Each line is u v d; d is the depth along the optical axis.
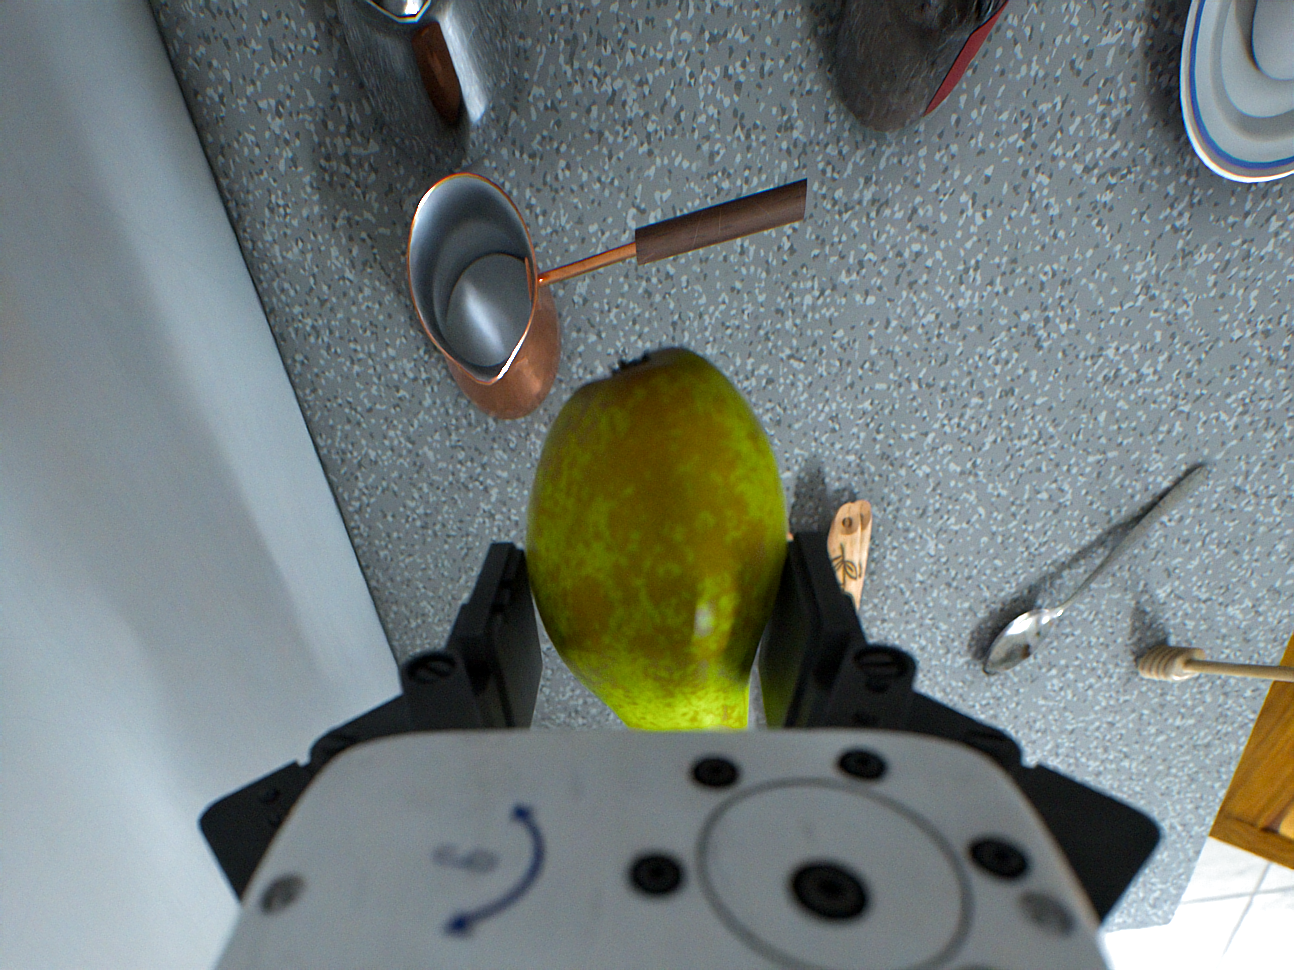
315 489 0.310
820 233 0.259
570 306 0.276
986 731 0.082
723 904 0.051
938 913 0.051
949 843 0.056
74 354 0.178
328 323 0.284
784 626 0.109
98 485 0.179
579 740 0.071
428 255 0.233
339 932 0.054
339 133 0.250
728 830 0.058
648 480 0.087
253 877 0.080
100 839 0.163
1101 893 0.070
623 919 0.051
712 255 0.264
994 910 0.051
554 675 0.372
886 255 0.261
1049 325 0.271
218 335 0.249
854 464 0.303
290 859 0.062
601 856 0.056
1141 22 0.223
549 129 0.246
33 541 0.157
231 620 0.229
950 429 0.293
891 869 0.054
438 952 0.051
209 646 0.215
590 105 0.242
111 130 0.207
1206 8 0.213
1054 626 0.340
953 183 0.248
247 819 0.087
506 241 0.252
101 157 0.201
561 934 0.050
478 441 0.307
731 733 0.070
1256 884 1.372
